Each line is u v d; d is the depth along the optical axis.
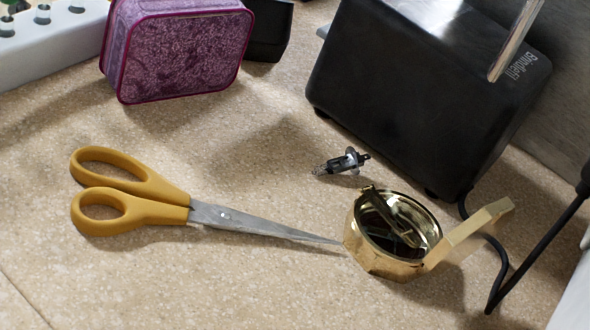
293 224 0.487
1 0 0.445
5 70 0.467
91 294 0.385
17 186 0.424
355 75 0.551
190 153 0.506
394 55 0.522
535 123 0.657
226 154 0.519
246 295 0.425
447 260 0.435
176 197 0.453
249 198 0.492
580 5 0.581
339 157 0.542
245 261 0.446
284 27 0.610
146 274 0.410
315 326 0.425
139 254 0.420
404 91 0.530
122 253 0.416
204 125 0.536
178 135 0.516
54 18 0.505
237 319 0.409
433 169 0.543
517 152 0.668
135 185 0.446
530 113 0.656
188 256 0.433
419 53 0.509
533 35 0.621
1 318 0.349
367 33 0.528
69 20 0.509
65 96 0.505
